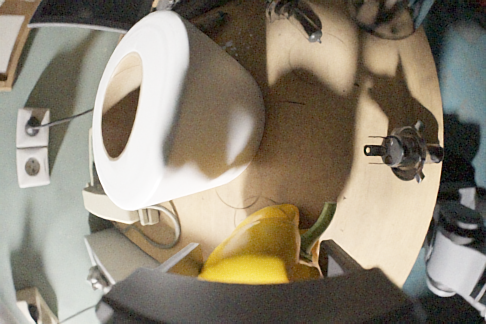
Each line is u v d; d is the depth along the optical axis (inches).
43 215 8.50
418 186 3.74
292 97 5.68
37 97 7.02
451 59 12.50
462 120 14.13
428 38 14.92
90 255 12.14
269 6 4.37
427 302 16.27
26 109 5.65
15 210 5.55
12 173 5.50
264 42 5.91
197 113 3.00
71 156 11.56
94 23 5.42
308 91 5.40
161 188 3.29
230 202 7.20
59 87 8.94
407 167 3.33
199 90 2.88
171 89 2.67
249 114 4.90
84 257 12.27
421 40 2.79
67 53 8.43
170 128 2.73
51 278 7.67
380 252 4.42
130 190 3.58
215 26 6.93
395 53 3.59
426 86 3.18
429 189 3.49
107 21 6.01
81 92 11.34
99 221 14.69
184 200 8.50
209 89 3.13
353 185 4.94
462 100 13.22
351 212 5.00
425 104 3.33
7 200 4.79
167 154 2.83
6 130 4.52
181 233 8.90
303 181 5.76
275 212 5.17
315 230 4.21
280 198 6.19
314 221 5.64
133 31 3.54
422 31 2.61
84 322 9.26
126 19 6.88
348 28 4.28
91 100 12.63
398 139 3.08
